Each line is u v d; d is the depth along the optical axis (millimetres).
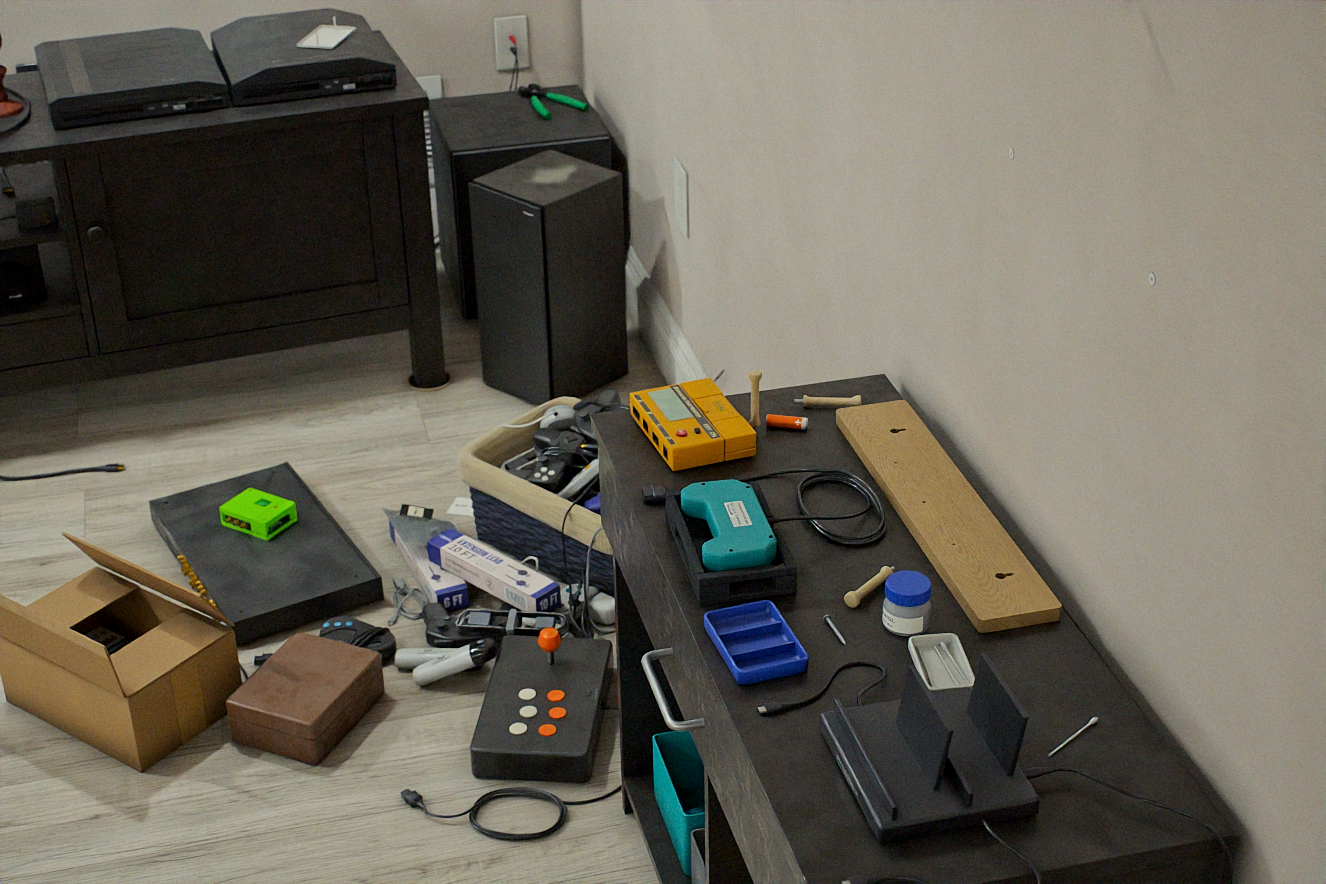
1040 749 1822
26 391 3525
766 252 3015
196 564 3173
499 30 4157
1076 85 1867
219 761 2813
